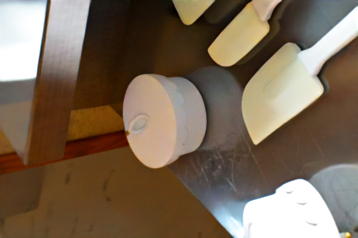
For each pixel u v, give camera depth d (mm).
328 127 390
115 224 919
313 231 340
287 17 414
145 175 911
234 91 466
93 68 598
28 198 761
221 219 490
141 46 577
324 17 387
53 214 810
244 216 391
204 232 1127
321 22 389
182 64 522
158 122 481
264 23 421
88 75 598
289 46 405
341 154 383
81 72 589
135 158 873
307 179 408
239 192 469
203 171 507
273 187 437
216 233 1163
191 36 508
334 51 373
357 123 371
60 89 419
